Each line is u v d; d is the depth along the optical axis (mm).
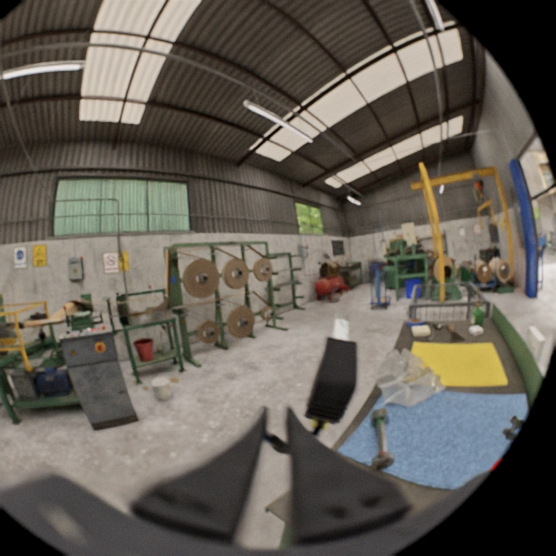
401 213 5586
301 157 4258
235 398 1649
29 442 562
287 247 4983
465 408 145
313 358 2203
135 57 1357
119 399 1219
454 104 1386
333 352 141
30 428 722
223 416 1389
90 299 1936
